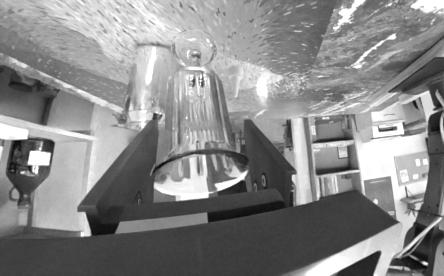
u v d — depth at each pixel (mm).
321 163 2325
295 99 595
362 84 535
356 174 2132
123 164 55
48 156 568
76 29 205
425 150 2527
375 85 552
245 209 55
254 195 60
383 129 2186
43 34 196
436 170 354
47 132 495
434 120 405
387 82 538
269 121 4247
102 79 339
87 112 949
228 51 318
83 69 293
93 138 681
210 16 237
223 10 231
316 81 486
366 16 271
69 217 741
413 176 2376
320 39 314
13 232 469
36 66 253
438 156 364
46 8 163
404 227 2169
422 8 256
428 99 1221
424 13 267
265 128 4962
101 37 231
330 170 2308
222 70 377
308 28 285
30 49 213
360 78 493
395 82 509
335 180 2132
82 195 607
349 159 2331
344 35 313
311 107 707
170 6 209
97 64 288
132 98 231
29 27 178
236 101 559
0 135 397
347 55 376
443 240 274
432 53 365
